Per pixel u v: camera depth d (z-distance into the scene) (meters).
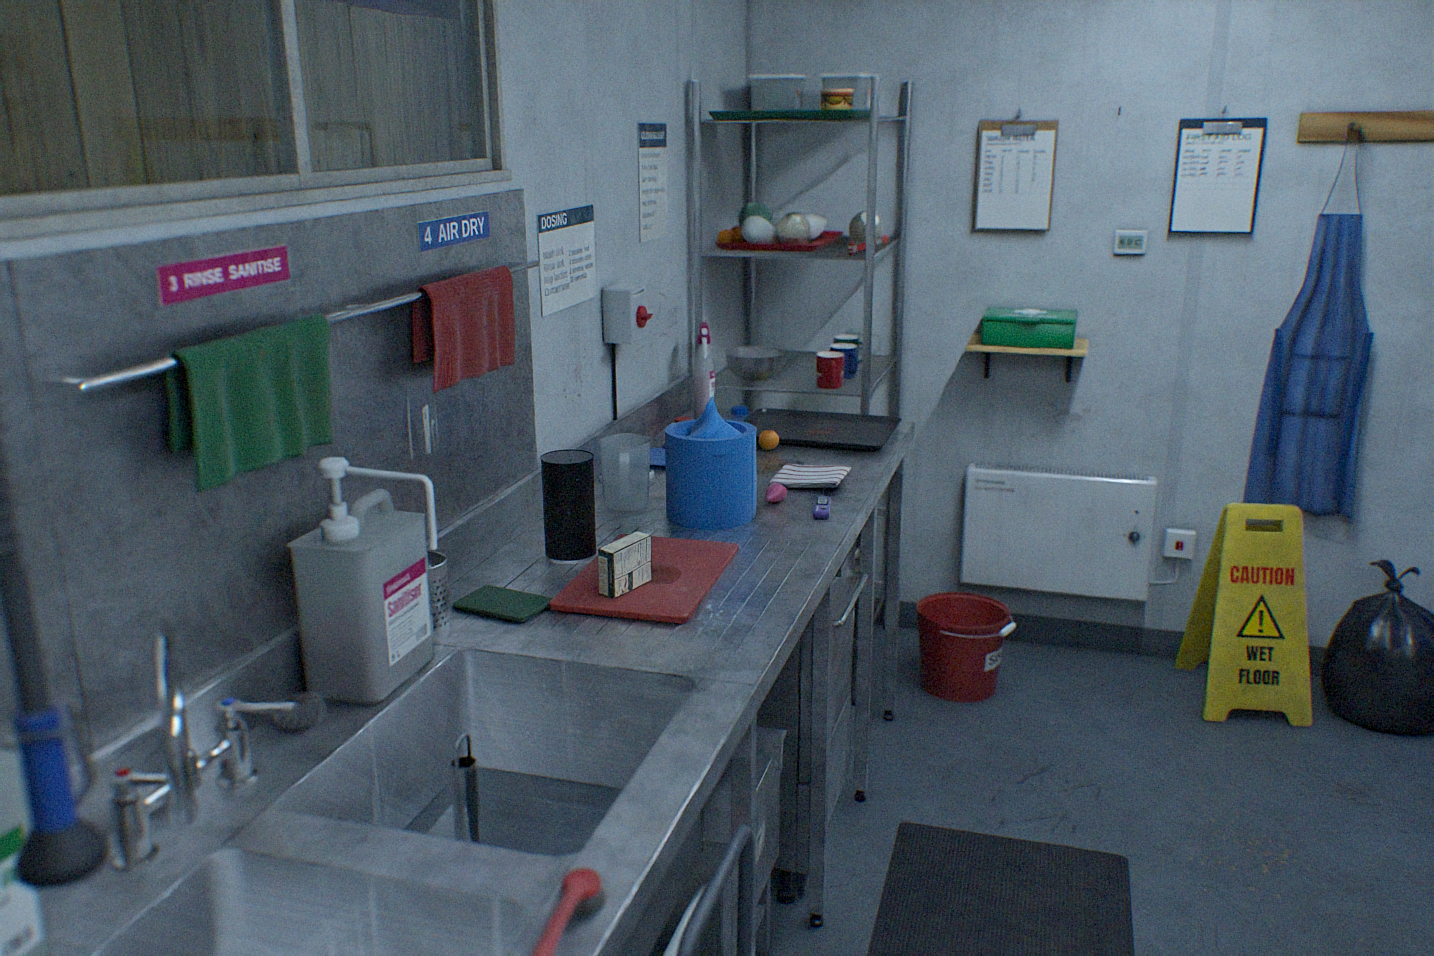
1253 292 3.653
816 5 3.788
